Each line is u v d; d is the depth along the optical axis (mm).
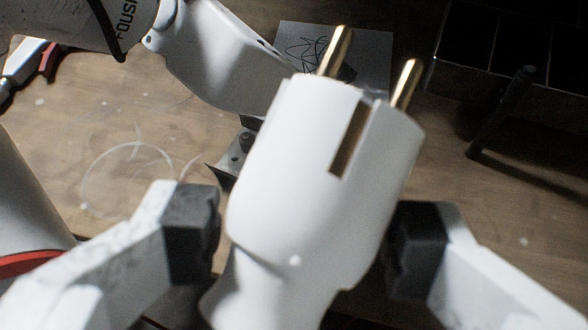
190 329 1164
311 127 77
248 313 78
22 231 149
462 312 78
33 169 460
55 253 151
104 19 207
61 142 479
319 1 607
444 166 456
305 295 79
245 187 82
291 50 553
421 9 595
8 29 196
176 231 78
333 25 579
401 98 93
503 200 433
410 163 84
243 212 80
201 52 250
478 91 411
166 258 82
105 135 483
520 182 444
